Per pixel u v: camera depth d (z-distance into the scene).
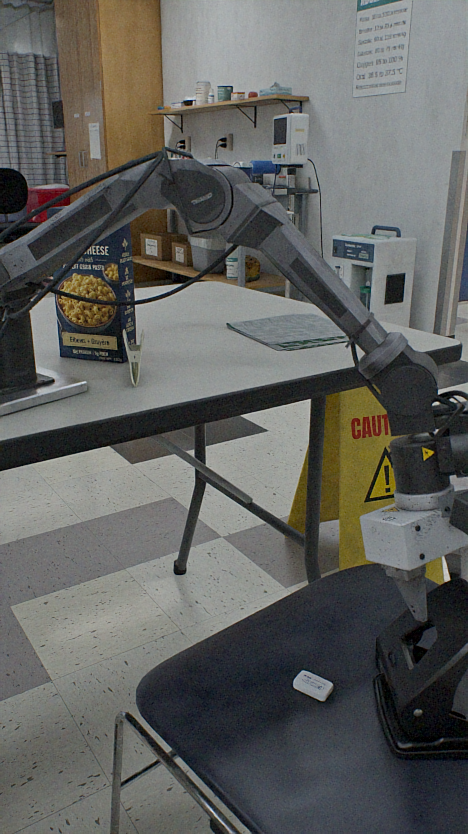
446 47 3.464
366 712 0.751
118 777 0.825
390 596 0.946
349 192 4.234
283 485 2.294
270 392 0.883
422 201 3.776
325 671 0.809
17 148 7.792
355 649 0.846
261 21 4.621
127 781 0.849
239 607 1.660
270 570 1.812
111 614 1.633
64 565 1.832
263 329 1.156
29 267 0.743
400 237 3.725
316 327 1.171
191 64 5.429
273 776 0.668
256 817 0.623
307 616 0.907
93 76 5.659
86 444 0.754
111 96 5.645
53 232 0.726
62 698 1.376
